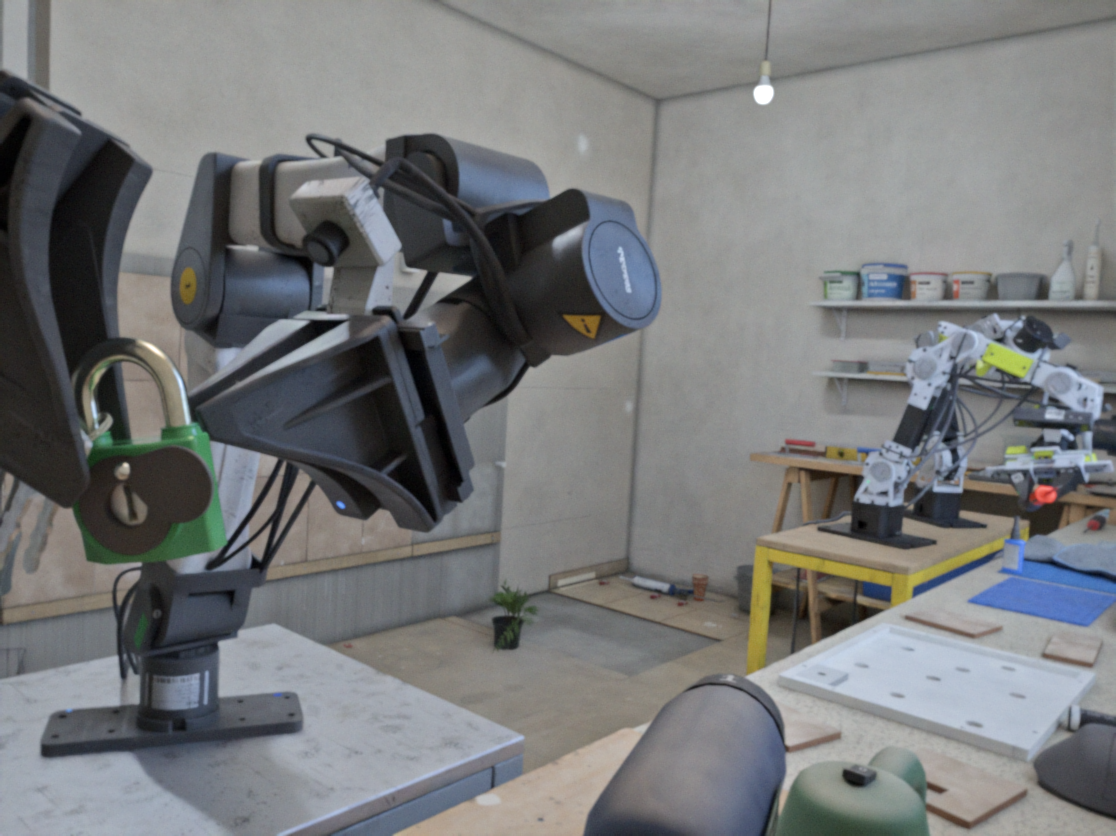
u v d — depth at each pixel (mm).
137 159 323
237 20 2954
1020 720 972
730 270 4465
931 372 1764
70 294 322
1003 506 3652
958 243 3748
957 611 1434
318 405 360
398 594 3680
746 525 4434
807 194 4187
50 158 268
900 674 1101
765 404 4352
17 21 2477
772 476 4335
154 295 2800
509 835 651
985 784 804
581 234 400
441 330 420
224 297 617
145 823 603
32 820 599
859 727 938
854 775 493
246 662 916
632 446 4859
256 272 635
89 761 686
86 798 631
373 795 658
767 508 4356
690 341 4628
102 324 323
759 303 4363
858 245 4031
